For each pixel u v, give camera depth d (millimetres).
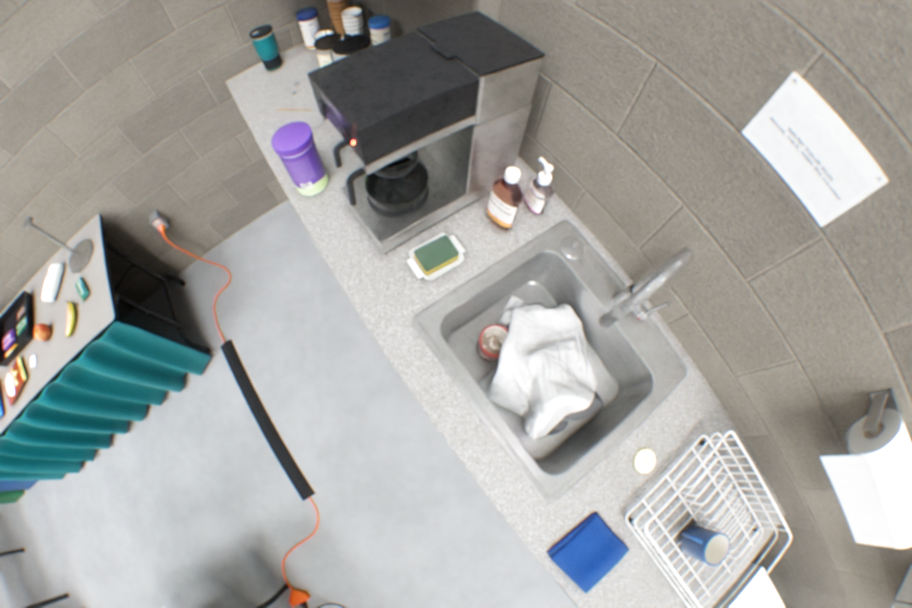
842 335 409
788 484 653
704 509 708
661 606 626
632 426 775
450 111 579
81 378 1020
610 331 891
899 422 289
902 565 303
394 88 528
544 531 699
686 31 393
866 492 325
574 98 697
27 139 673
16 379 832
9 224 799
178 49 897
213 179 1516
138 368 1255
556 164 897
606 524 698
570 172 870
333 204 940
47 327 923
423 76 540
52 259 1049
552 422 837
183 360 1453
